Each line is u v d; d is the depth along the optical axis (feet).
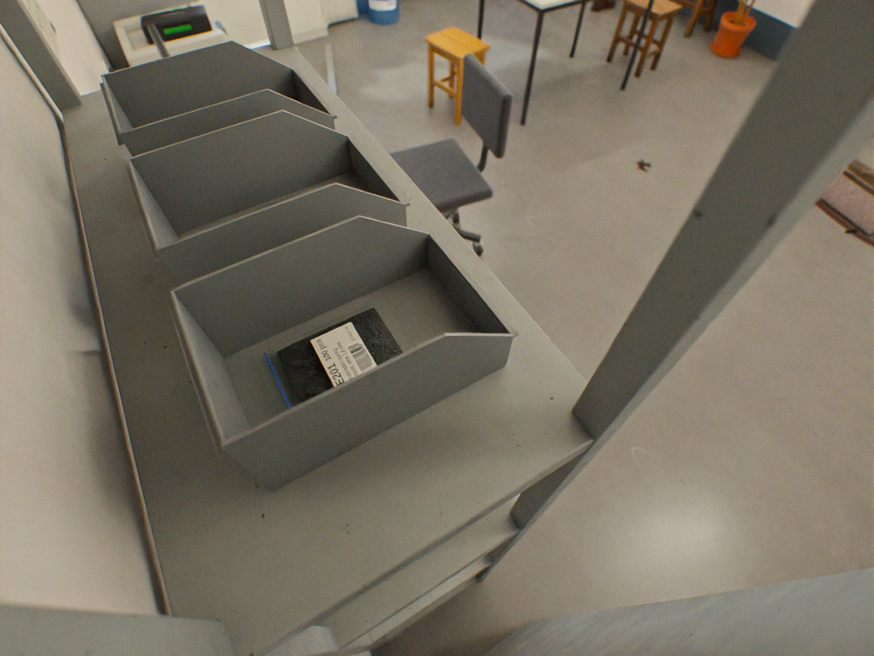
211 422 1.010
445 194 6.462
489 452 1.317
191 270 1.373
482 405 1.399
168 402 1.400
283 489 1.257
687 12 13.178
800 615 1.041
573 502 5.584
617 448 5.964
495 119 5.877
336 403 1.072
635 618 2.027
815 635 0.919
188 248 1.314
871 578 0.971
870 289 7.475
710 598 1.594
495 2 13.674
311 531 1.196
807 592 1.125
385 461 1.302
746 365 6.658
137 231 1.815
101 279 1.676
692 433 6.076
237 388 1.414
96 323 1.618
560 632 2.936
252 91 2.162
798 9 10.839
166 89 1.966
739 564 5.184
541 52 11.905
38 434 0.993
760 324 7.069
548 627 3.468
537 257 7.833
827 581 1.104
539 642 3.102
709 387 6.458
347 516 1.218
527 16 13.134
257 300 1.367
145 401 1.402
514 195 8.720
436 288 1.636
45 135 2.021
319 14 11.879
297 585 1.126
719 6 12.359
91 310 1.628
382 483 1.267
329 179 1.971
